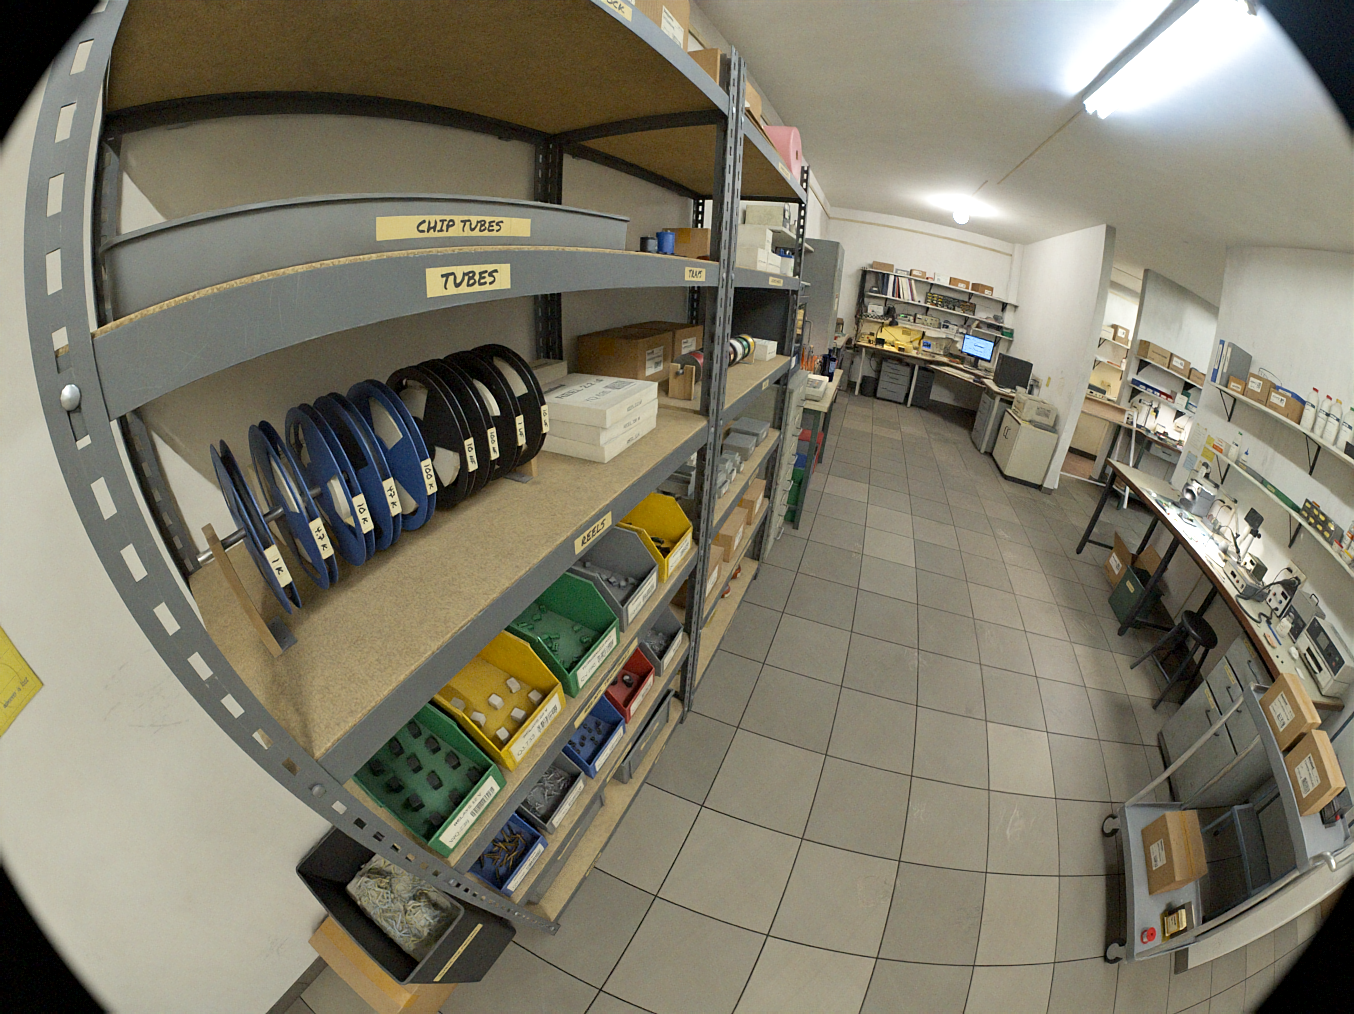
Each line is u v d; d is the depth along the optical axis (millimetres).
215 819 325
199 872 242
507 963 644
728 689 1580
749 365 1409
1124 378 3065
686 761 1302
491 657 671
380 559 433
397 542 465
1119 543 2054
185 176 183
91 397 63
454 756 508
